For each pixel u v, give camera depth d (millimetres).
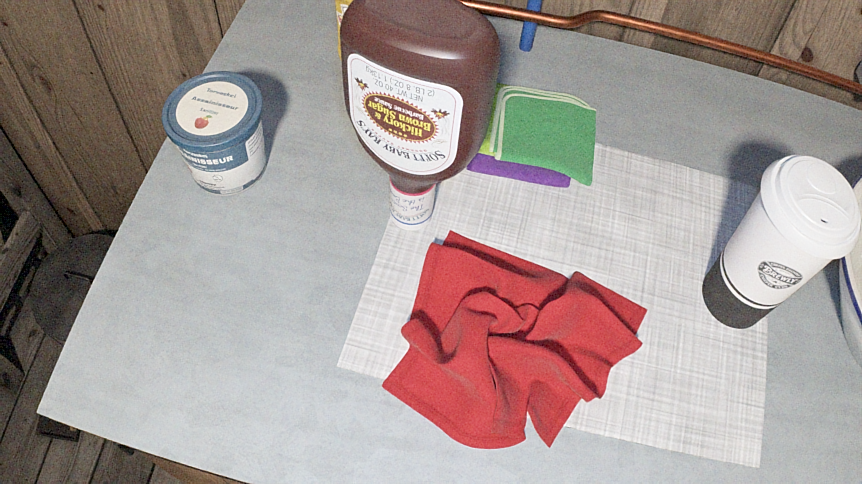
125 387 531
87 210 1488
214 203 631
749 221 490
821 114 726
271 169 654
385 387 536
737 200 647
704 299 581
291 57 740
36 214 1451
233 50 745
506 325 538
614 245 614
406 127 476
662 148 683
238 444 510
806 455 504
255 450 508
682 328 569
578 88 725
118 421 515
